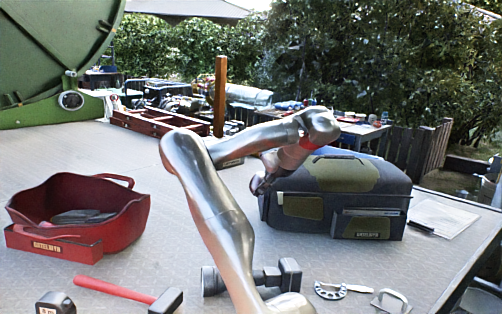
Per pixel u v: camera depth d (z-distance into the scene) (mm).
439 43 5671
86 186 1474
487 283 2738
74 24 2812
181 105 5566
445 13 5510
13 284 1135
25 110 2649
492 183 2669
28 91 2726
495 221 1703
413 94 5512
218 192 761
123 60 11230
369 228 1432
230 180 1977
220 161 893
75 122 2920
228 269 690
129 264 1250
